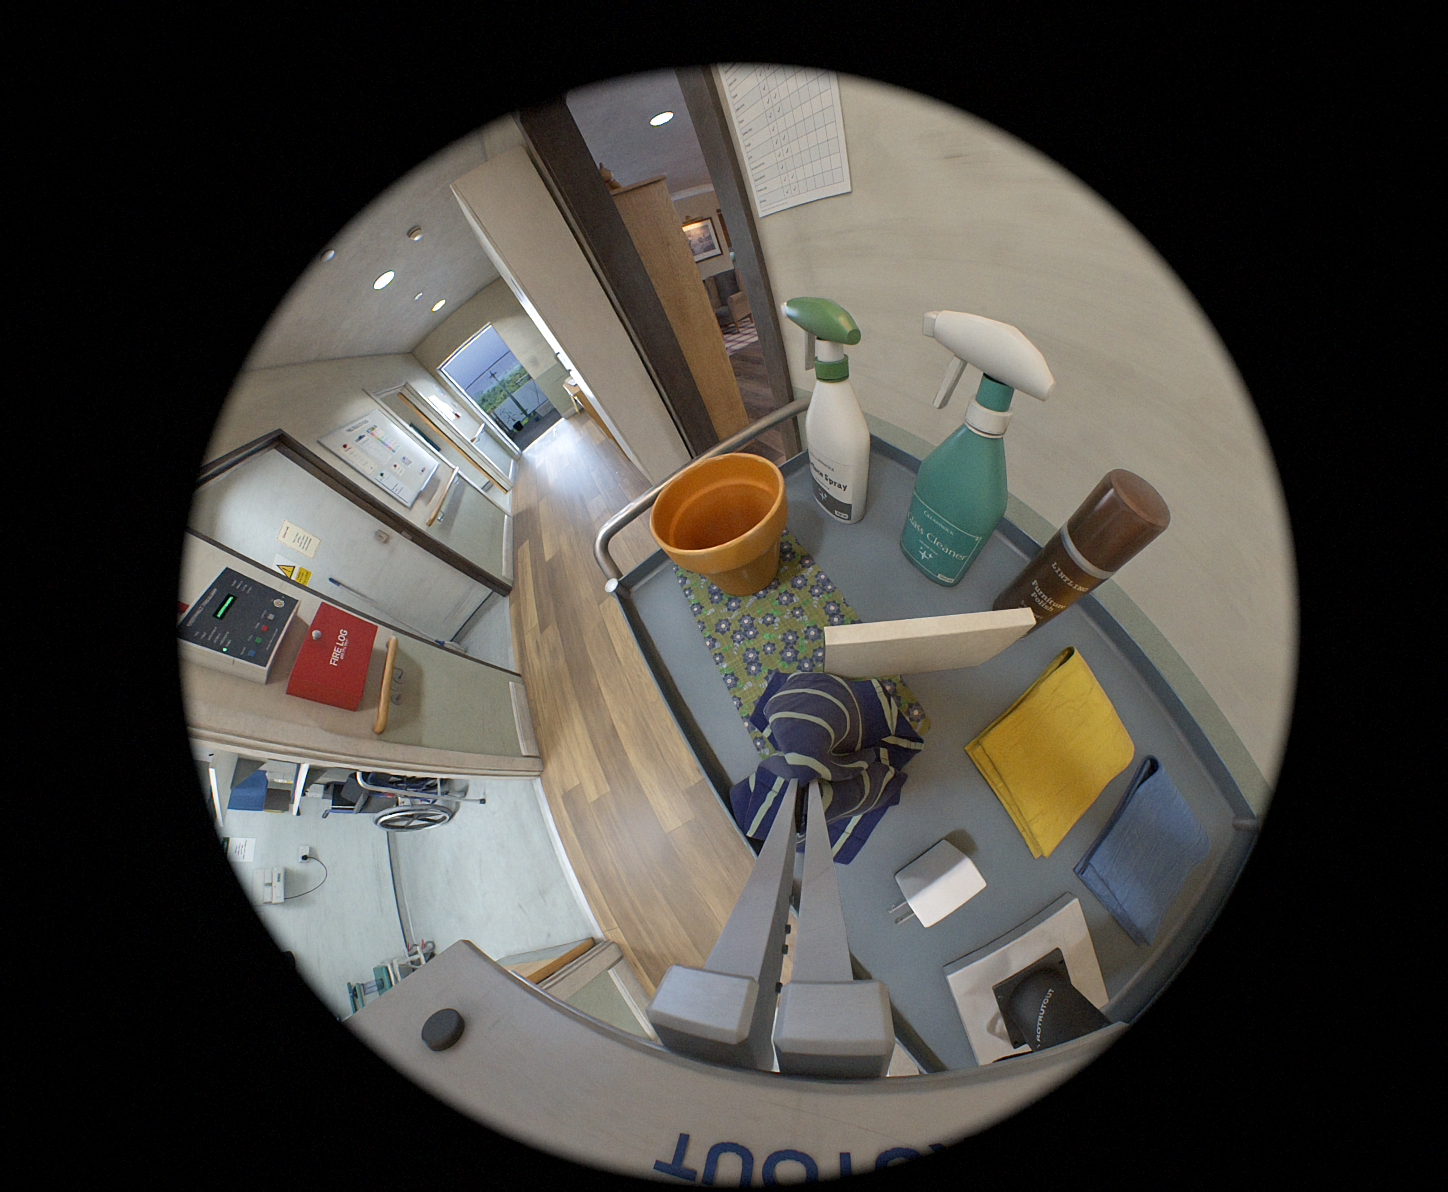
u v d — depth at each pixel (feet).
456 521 5.867
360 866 3.434
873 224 0.537
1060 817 0.515
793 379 1.806
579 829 3.864
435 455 5.858
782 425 2.327
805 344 0.687
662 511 0.976
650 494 1.304
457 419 8.092
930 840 0.667
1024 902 0.464
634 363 3.762
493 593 6.954
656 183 1.527
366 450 3.166
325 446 2.124
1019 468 0.907
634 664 4.797
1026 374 0.303
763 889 0.183
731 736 0.990
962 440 0.534
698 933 2.807
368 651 2.193
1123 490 0.279
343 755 1.522
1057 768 0.583
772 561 1.028
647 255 2.401
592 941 2.936
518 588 6.993
